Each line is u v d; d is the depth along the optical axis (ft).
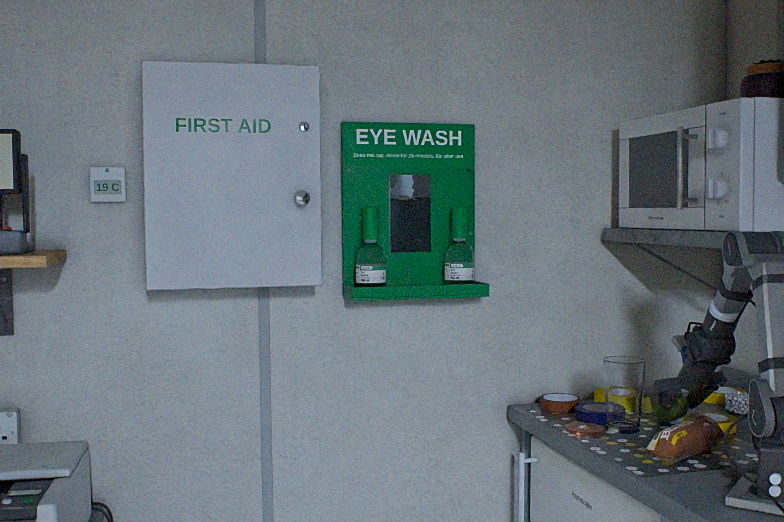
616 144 6.634
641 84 6.658
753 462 4.878
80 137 5.641
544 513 6.120
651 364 6.831
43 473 4.813
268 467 6.090
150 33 5.713
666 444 4.826
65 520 4.629
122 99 5.694
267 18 5.903
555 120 6.492
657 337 6.829
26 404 5.655
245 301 5.984
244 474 6.055
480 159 6.358
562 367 6.632
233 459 6.029
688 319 6.892
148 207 5.298
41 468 4.845
